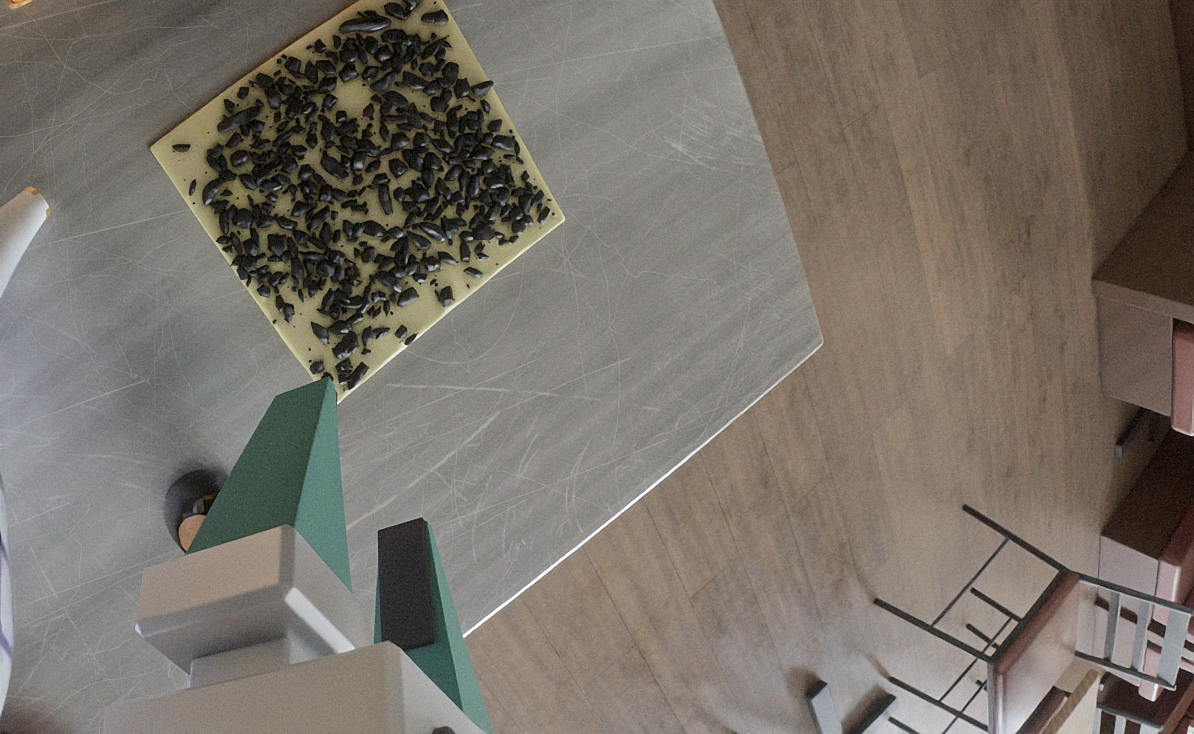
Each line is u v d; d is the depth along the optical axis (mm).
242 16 234
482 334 309
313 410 152
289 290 260
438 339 300
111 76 217
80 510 246
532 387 326
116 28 213
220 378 262
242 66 239
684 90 325
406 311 283
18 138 207
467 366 309
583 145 309
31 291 221
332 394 162
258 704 101
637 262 335
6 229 173
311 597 109
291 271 258
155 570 112
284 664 106
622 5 301
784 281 380
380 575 187
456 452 316
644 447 362
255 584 105
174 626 106
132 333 243
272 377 272
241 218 243
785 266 378
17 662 242
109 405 244
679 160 333
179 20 223
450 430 312
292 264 257
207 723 101
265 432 151
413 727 98
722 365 373
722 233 354
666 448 369
